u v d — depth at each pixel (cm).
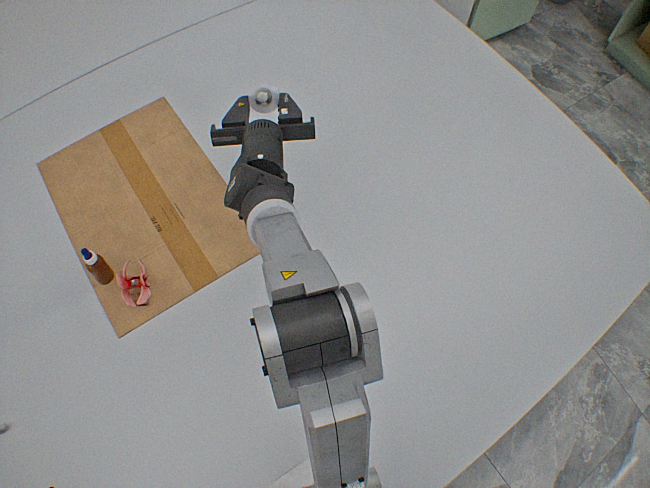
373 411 72.1
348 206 88.0
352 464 42.2
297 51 105.5
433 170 92.8
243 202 55.0
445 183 91.6
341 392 37.8
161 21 101.9
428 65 106.1
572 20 254.8
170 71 101.0
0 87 87.5
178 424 69.5
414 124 97.7
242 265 81.7
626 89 231.2
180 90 98.6
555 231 88.4
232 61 103.1
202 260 81.2
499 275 83.6
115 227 83.0
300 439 69.7
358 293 38.4
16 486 62.6
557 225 89.1
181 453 67.6
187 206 85.7
